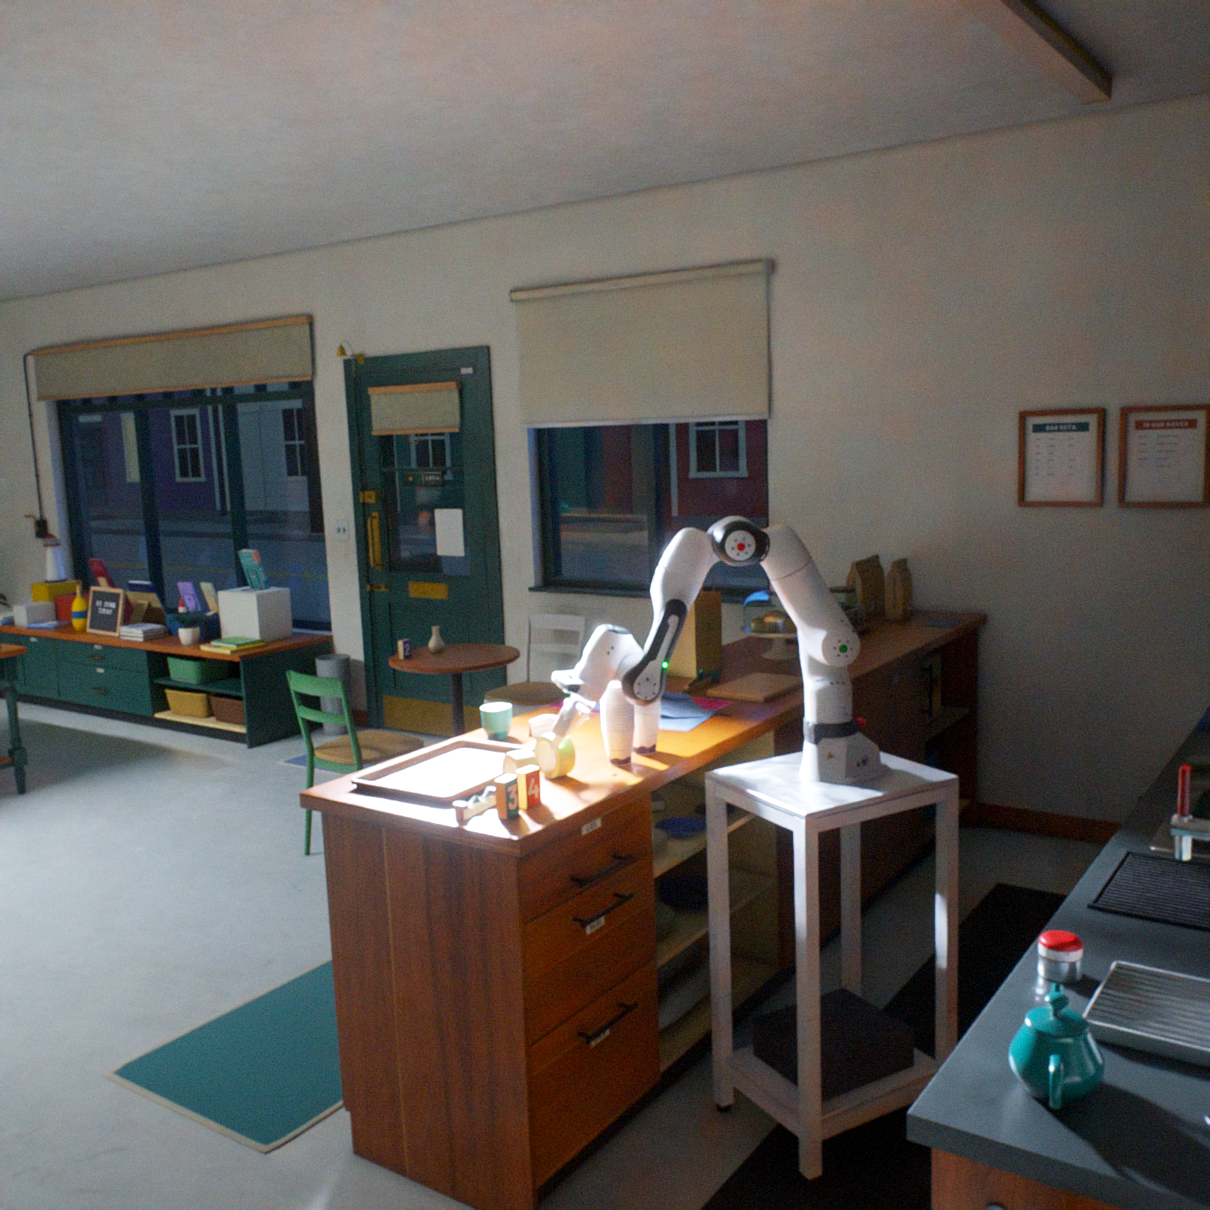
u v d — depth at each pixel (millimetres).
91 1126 3084
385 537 6903
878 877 4170
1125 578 4615
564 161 4932
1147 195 4382
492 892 2523
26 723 7641
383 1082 2817
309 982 3844
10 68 3457
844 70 3792
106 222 5895
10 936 4307
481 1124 2645
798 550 2735
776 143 4755
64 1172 2893
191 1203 2757
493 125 4308
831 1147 2868
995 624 4931
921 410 4980
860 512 5200
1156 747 4639
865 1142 2884
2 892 4739
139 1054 3429
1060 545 4737
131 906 4545
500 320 6184
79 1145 3002
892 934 4046
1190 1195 1288
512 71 3669
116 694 7492
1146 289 4428
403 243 6491
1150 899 2049
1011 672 4921
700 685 3742
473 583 6555
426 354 6489
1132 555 4589
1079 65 3652
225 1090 3223
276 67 3542
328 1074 3284
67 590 8439
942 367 4904
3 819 5674
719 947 2957
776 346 5315
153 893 4668
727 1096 3023
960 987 3646
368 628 7059
